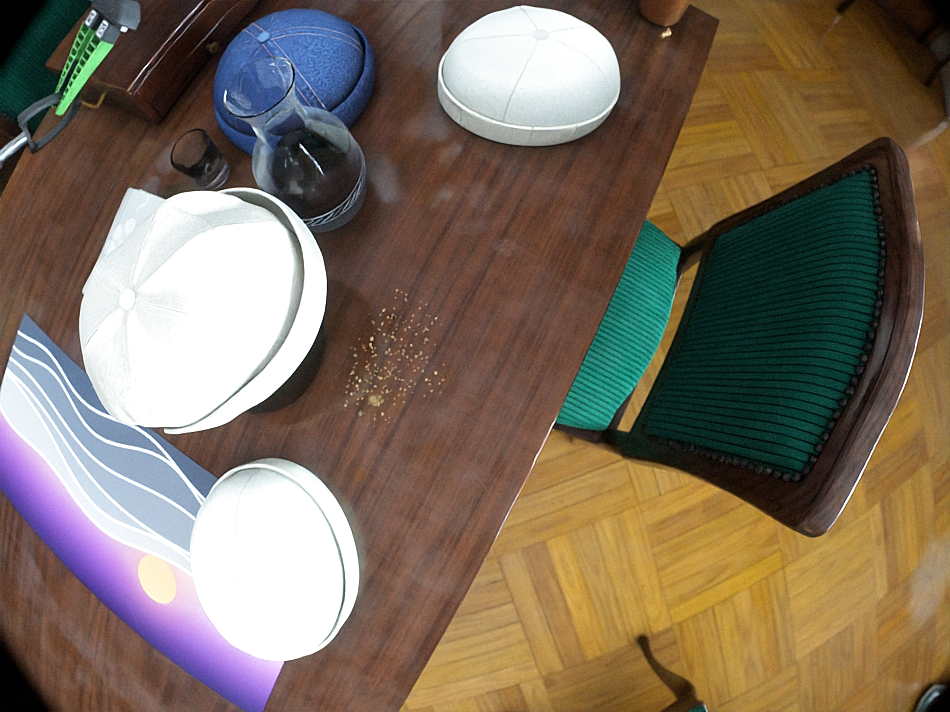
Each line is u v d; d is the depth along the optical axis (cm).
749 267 58.6
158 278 28.5
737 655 119.6
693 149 138.8
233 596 37.5
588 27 47.3
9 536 46.5
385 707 46.5
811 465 37.2
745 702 117.1
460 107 51.1
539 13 46.4
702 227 135.5
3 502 47.1
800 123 142.5
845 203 43.4
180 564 47.7
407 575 48.7
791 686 117.6
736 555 123.8
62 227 52.8
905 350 33.3
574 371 51.8
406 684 47.0
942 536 124.4
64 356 50.3
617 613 121.4
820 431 37.9
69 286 51.7
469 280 52.7
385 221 53.4
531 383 51.5
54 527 47.2
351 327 51.8
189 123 54.9
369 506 49.6
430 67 56.2
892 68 151.4
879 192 40.2
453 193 53.9
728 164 138.6
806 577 122.9
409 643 47.7
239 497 40.7
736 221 70.0
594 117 51.4
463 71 47.6
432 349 51.7
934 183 143.3
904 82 150.7
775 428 41.7
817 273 44.8
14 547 46.3
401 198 53.7
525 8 47.1
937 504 126.1
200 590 37.9
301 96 46.0
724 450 49.6
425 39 56.8
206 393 32.7
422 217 53.5
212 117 55.0
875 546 124.1
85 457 48.8
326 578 41.7
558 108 48.2
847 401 36.7
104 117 55.1
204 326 28.9
